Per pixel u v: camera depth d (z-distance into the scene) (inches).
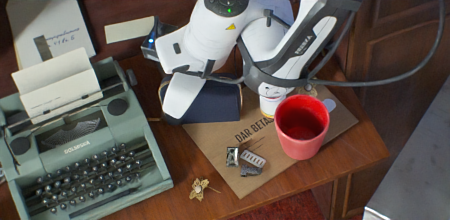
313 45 43.83
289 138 53.48
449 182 53.25
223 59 49.84
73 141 55.71
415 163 54.34
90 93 57.05
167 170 55.60
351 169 56.16
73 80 55.59
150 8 67.09
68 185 55.80
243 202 55.17
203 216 54.74
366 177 77.31
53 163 55.34
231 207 55.00
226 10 45.00
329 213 83.20
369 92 63.93
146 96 61.43
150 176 56.29
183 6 66.95
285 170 56.48
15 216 55.84
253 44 46.74
